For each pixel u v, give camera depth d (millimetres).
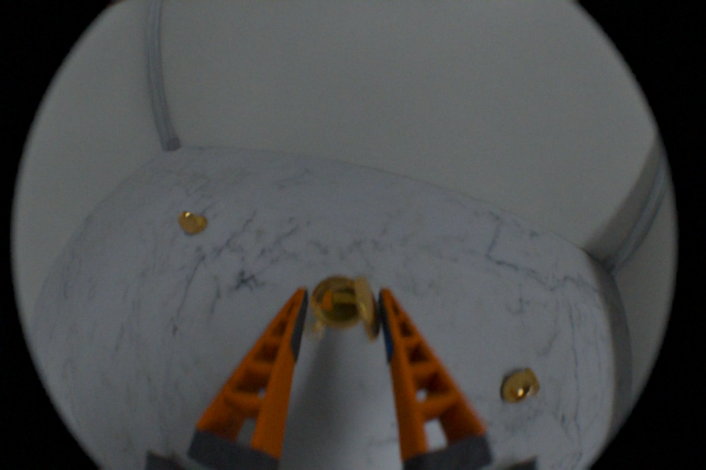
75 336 87
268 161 410
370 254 247
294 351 77
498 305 201
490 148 286
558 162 229
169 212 282
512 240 287
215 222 270
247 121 406
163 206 294
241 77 327
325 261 236
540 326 175
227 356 152
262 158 421
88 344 95
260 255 235
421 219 303
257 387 66
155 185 352
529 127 224
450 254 257
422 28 189
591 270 244
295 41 255
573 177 224
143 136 404
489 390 134
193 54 283
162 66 305
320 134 386
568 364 126
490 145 283
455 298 209
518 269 243
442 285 221
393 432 118
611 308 164
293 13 209
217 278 208
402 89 278
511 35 128
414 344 73
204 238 247
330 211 301
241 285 206
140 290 177
